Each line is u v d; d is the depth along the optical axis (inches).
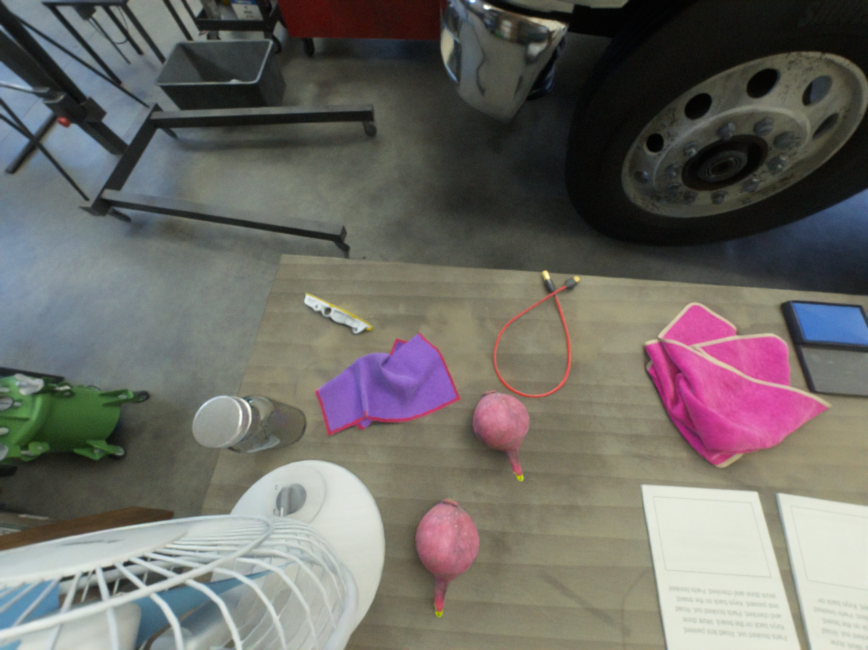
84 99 52.91
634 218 53.18
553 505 14.93
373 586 13.44
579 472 15.42
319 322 18.74
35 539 31.21
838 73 31.41
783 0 26.93
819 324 17.36
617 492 15.06
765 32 28.97
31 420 36.46
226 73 78.39
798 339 17.27
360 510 14.39
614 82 36.51
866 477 15.00
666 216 51.75
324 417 16.63
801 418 15.16
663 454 15.62
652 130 40.99
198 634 7.52
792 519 14.32
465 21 36.37
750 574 13.61
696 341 17.58
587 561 14.08
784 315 18.12
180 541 6.00
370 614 13.56
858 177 37.88
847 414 16.09
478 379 17.25
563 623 13.29
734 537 14.13
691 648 12.76
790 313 17.79
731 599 13.31
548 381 17.11
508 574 13.97
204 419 11.29
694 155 38.54
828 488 14.88
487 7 33.70
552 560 14.12
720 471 15.27
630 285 19.15
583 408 16.54
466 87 42.86
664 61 33.03
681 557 13.91
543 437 16.06
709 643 12.80
